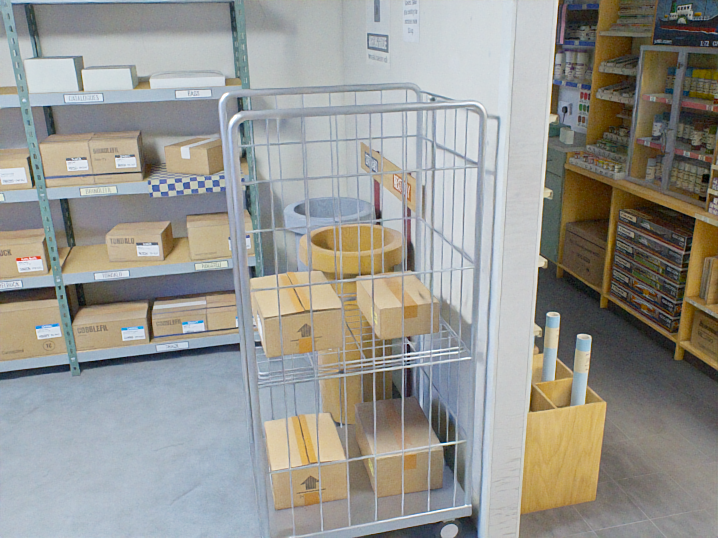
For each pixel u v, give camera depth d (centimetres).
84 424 309.5
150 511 253.6
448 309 247.5
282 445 235.3
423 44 245.5
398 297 219.7
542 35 177.2
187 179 332.1
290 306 207.7
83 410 320.6
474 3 198.6
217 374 350.4
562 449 242.5
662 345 371.1
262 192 391.8
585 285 441.3
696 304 335.3
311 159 392.2
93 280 338.1
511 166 187.5
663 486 261.3
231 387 337.7
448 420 260.3
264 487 207.2
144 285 393.7
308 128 385.8
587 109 478.5
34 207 365.5
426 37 241.7
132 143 322.6
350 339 276.9
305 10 364.6
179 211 384.3
